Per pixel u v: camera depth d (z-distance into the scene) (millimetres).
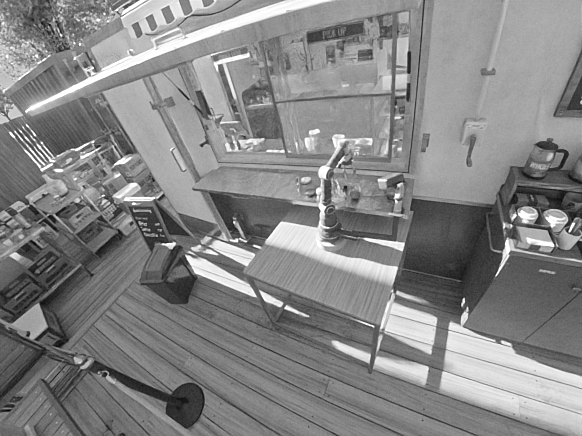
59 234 3954
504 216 1101
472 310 1337
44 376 1959
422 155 1313
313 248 1382
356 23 1045
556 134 951
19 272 2909
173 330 2072
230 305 2147
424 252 1786
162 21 1285
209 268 2544
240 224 2589
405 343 1594
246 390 1596
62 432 940
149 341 2034
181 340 1984
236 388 1618
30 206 3741
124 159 3749
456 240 1581
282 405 1485
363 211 1300
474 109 1047
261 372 1667
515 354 1369
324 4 297
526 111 954
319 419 1385
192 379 1722
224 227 2650
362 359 1586
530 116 958
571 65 787
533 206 1096
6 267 2780
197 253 2761
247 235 2760
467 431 1174
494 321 1306
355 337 1707
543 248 908
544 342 1231
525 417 1143
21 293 2320
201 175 2401
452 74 998
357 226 1432
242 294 2209
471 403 1257
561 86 841
